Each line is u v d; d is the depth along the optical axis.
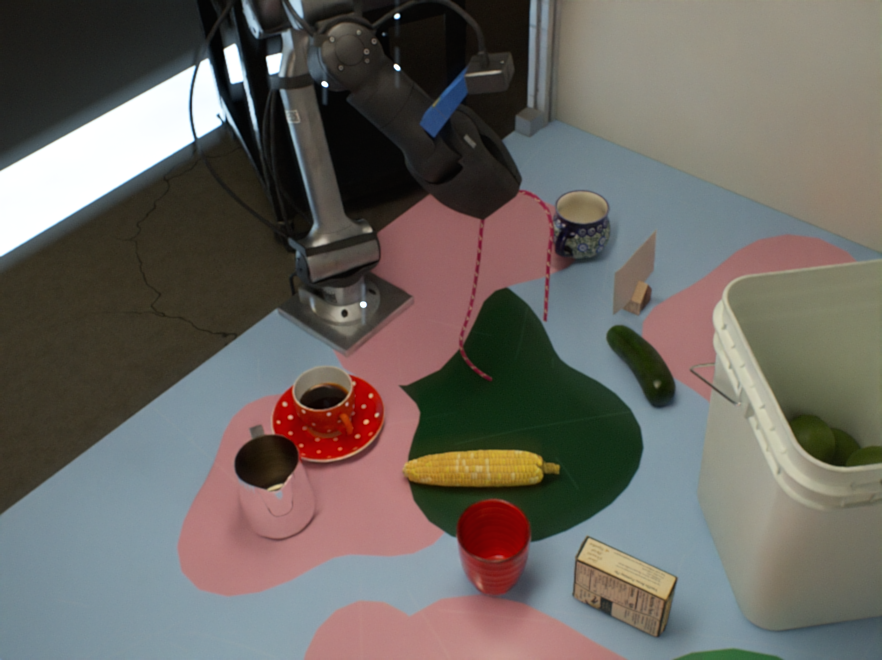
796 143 1.511
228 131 3.153
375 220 2.796
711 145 1.621
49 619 1.129
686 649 1.073
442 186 1.092
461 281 1.515
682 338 1.410
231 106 2.899
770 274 1.005
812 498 0.873
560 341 1.415
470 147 1.053
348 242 1.359
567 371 1.373
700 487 1.184
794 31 1.406
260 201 2.881
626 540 1.174
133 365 2.424
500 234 1.593
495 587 1.092
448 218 1.627
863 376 1.135
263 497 1.130
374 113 1.042
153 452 1.298
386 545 1.182
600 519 1.197
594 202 1.526
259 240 2.752
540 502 1.218
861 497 0.868
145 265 2.694
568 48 1.706
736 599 1.105
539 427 1.303
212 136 3.136
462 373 1.378
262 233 2.774
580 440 1.285
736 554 1.077
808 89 1.444
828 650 1.066
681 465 1.250
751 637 1.080
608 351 1.397
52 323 2.543
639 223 1.599
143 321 2.535
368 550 1.178
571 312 1.457
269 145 2.406
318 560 1.171
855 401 1.163
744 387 0.935
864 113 1.407
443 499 1.227
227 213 2.846
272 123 1.295
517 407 1.329
